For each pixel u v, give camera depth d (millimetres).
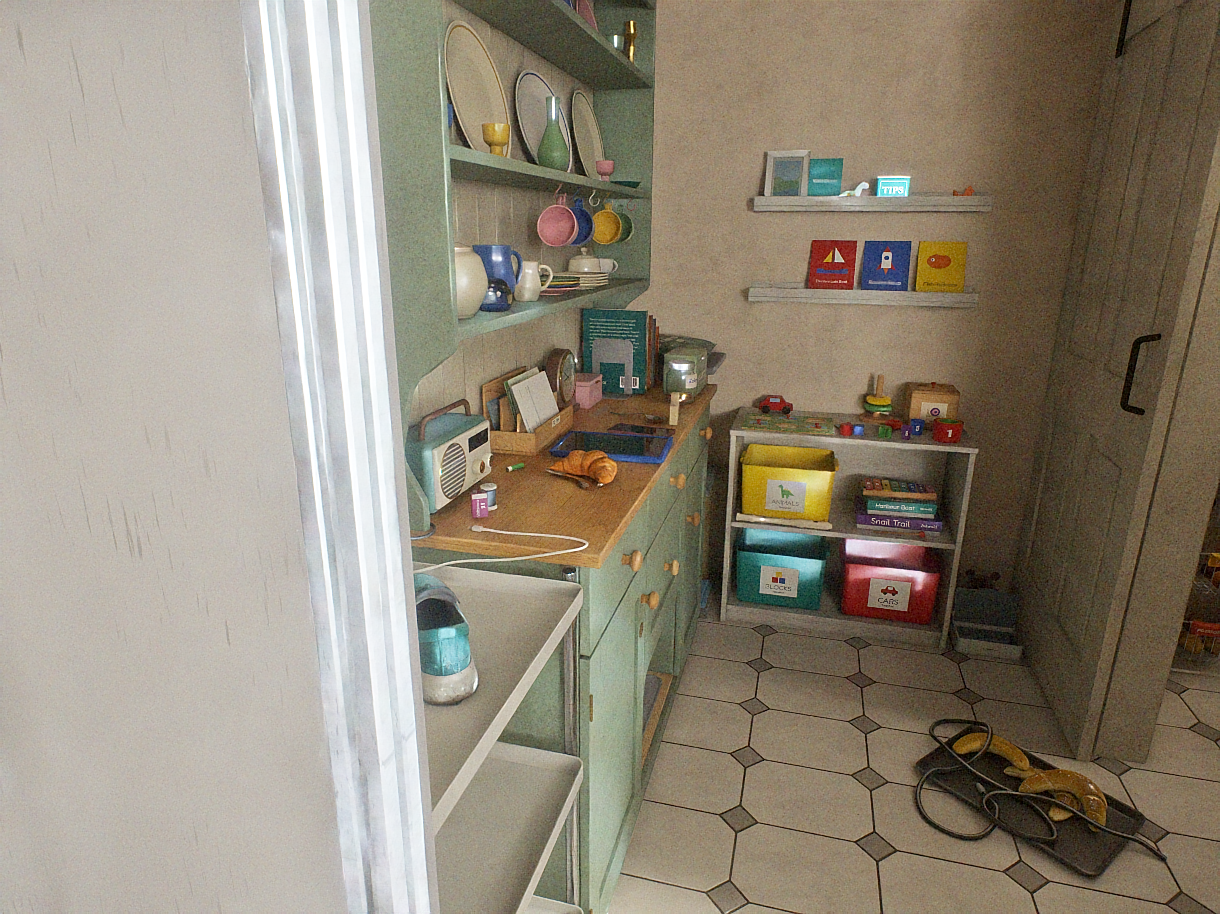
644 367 2226
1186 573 1836
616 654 1430
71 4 319
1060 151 2344
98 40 320
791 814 1811
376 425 317
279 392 347
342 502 309
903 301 2485
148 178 333
